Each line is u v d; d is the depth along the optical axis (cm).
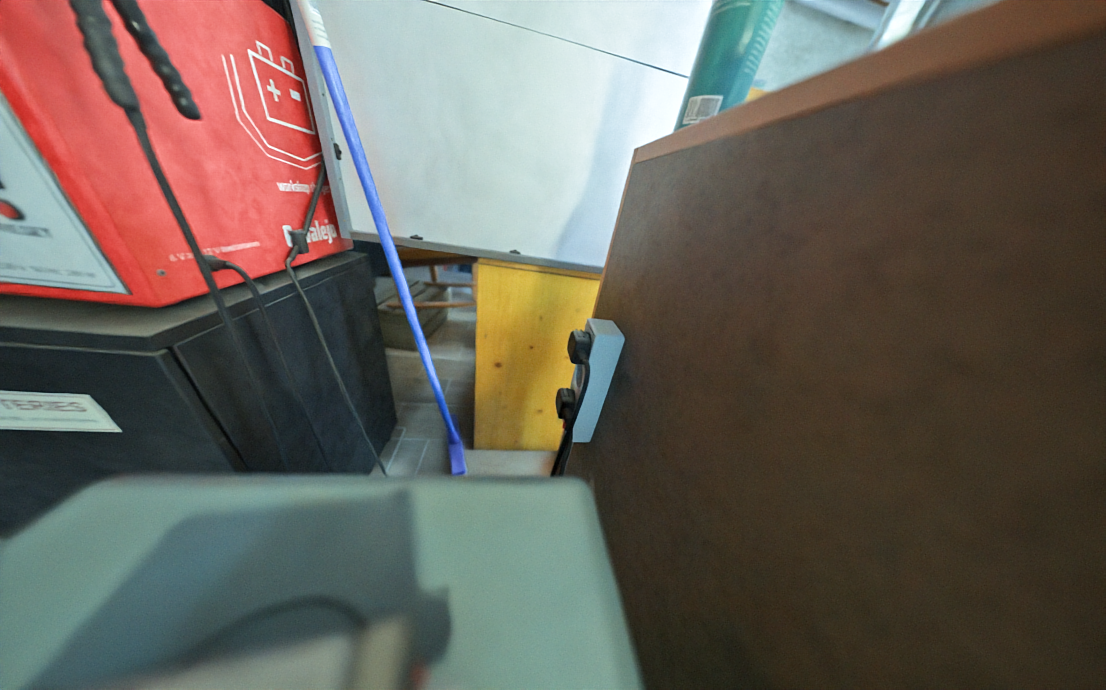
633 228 35.0
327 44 39.8
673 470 23.3
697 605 19.4
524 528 15.4
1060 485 7.3
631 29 47.8
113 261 27.6
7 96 21.2
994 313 8.6
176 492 14.2
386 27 44.6
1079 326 7.3
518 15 45.5
